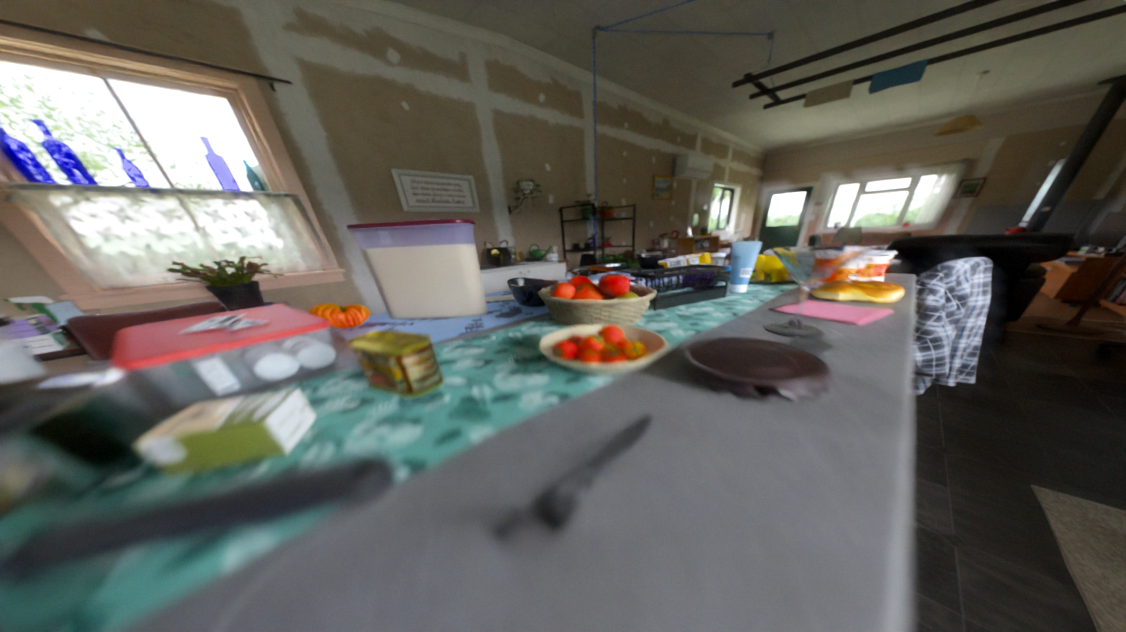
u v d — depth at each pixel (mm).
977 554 849
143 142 1467
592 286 583
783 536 181
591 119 3075
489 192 2590
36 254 1307
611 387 365
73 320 1027
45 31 1160
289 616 154
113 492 241
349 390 390
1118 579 771
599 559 174
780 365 349
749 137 5218
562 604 154
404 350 334
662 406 320
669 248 4281
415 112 2072
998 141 4529
